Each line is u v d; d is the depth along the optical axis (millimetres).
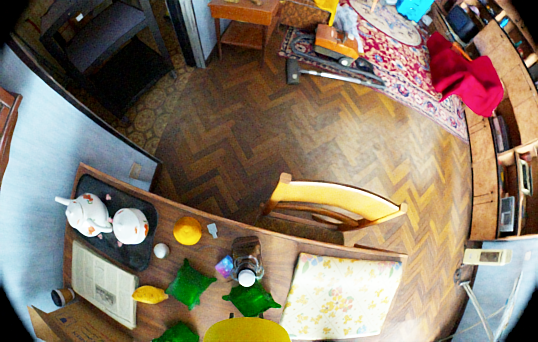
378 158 1435
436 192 1433
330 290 488
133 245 464
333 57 1564
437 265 1271
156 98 1374
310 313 468
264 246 509
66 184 460
